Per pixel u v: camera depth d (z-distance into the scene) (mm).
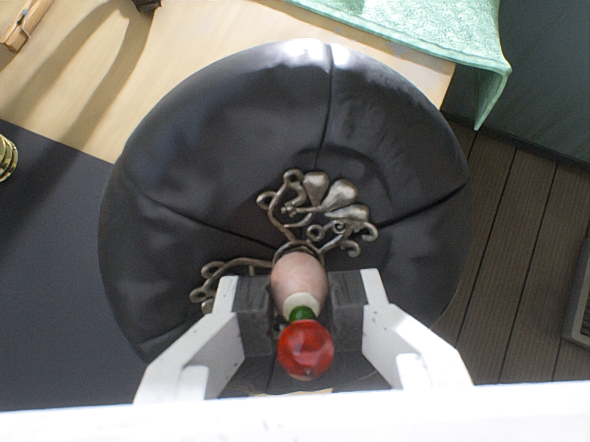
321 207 126
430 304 143
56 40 365
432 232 133
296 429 61
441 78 364
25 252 306
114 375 284
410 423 61
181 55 364
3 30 366
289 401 66
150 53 364
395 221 134
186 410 65
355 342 105
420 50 370
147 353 130
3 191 320
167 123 105
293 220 129
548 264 1199
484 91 430
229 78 105
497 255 1203
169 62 362
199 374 80
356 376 156
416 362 80
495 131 1224
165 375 80
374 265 139
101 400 279
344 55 110
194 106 104
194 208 108
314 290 112
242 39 370
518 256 1204
